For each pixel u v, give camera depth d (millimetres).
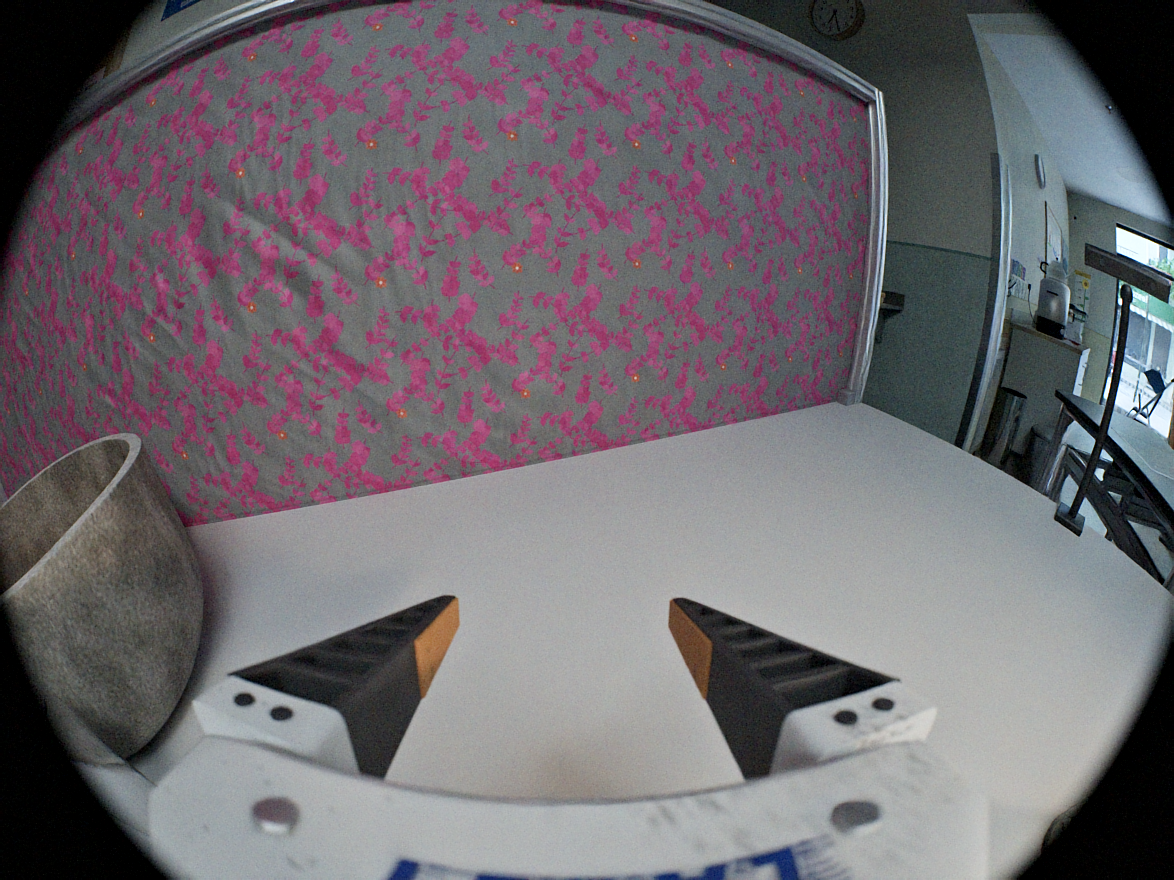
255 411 382
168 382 319
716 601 324
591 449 576
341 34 251
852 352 723
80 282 199
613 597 335
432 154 358
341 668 73
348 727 52
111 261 223
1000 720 152
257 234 315
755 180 504
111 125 133
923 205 1030
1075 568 246
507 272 441
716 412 638
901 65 828
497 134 373
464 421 490
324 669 65
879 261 623
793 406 707
